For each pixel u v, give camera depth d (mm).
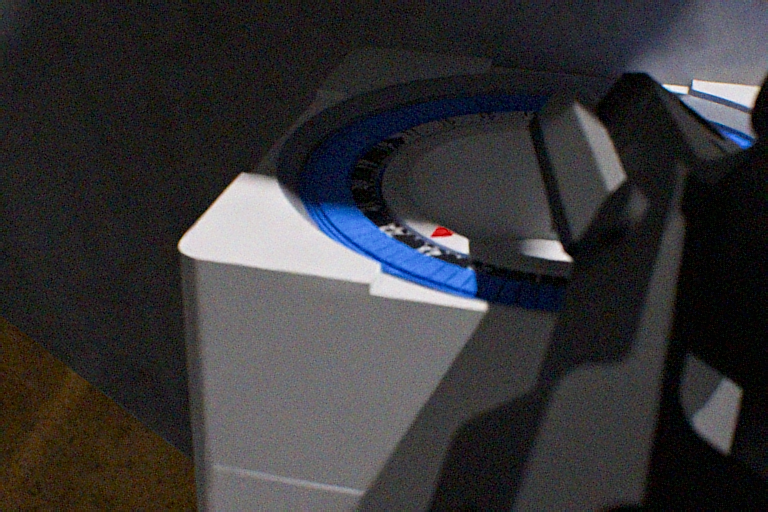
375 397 125
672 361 81
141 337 226
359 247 132
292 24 188
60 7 197
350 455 130
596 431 76
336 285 120
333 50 189
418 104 174
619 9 175
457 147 163
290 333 124
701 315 91
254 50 192
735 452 97
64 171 212
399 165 154
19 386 1462
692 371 114
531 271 130
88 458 1492
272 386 128
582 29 177
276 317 123
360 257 123
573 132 118
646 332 81
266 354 126
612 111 124
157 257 216
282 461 132
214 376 129
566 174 113
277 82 194
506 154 168
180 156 205
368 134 161
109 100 203
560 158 117
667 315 83
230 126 200
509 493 72
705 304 90
